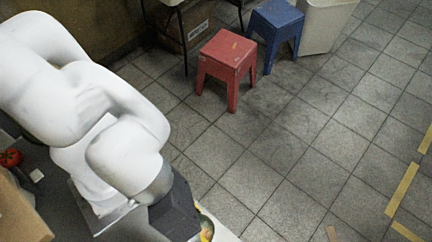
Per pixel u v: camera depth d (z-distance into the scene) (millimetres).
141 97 379
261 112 1935
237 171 1685
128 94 368
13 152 765
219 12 2567
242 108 1952
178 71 2143
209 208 1558
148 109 377
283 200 1589
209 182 1643
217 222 709
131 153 348
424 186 1649
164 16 2096
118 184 353
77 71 344
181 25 1773
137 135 358
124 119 372
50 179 767
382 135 1844
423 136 1844
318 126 1877
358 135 1841
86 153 349
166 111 1928
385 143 1810
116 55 2172
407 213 1558
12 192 326
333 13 1902
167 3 1481
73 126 331
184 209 389
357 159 1742
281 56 2252
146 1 2096
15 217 310
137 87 2046
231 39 1724
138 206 723
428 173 1696
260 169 1695
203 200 1583
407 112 1953
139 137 358
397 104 1992
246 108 1953
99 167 337
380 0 2710
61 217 710
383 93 2048
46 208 722
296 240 1470
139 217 713
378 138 1831
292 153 1759
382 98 2021
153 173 369
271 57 1996
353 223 1523
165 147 1770
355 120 1909
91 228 686
